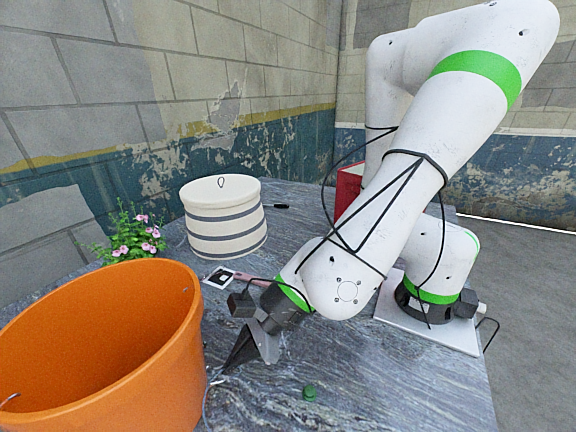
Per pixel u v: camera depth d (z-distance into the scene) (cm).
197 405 42.4
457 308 60.7
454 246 51.8
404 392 48.5
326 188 151.9
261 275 80.7
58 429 24.2
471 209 292.1
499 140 251.7
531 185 255.6
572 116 220.3
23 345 33.7
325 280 31.6
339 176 91.9
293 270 45.4
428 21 38.9
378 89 48.8
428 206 124.9
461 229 54.0
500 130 247.9
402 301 66.0
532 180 253.4
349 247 31.0
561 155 234.9
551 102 222.6
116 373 47.9
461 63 31.5
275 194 145.0
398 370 52.3
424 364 53.3
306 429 43.5
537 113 230.0
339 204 97.0
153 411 32.2
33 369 34.1
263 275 80.7
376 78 48.1
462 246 51.3
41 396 33.8
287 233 104.4
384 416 45.0
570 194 244.3
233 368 48.2
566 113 221.2
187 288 44.0
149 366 27.4
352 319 64.3
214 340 59.8
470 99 30.1
